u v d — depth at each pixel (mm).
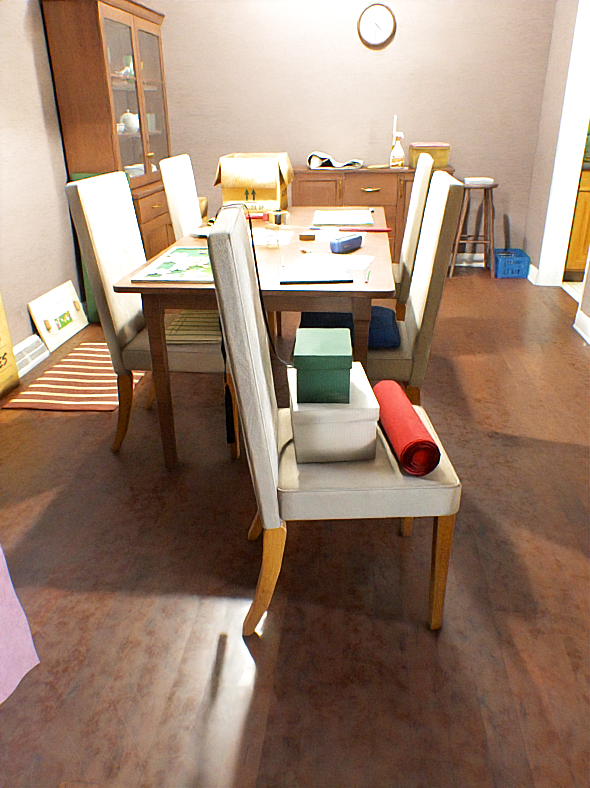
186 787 1289
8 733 1406
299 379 1503
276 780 1300
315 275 2118
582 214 4689
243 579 1860
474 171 5211
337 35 4905
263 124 5237
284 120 5206
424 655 1592
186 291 2041
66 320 3875
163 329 2228
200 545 2008
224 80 5128
